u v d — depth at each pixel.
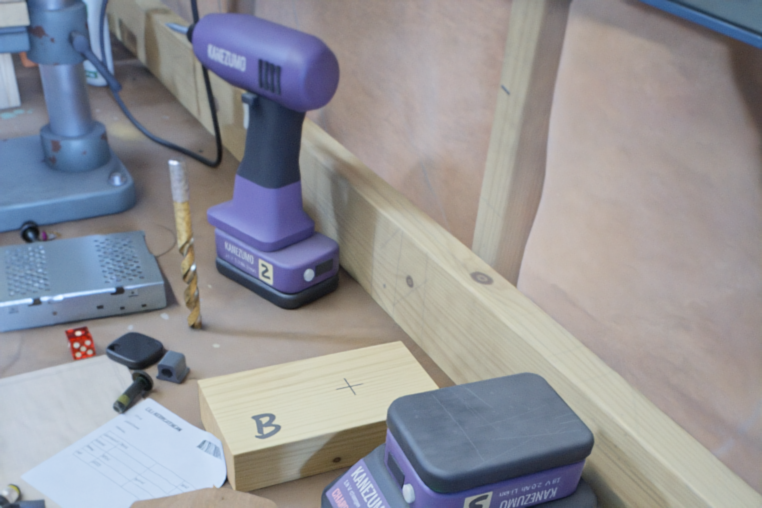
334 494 0.507
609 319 0.572
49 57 0.758
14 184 0.808
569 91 0.539
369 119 0.802
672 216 0.501
